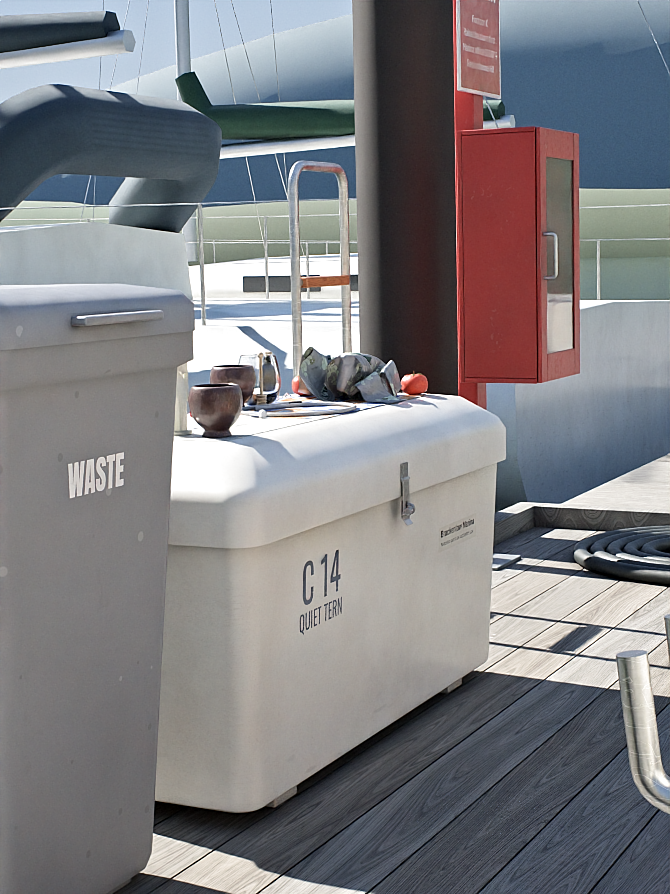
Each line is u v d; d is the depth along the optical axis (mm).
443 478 3128
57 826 2150
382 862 2433
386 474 2889
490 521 3429
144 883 2373
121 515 2208
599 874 2366
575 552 4682
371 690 2940
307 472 2638
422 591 3121
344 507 2740
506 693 3340
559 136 4469
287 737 2650
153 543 2290
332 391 3291
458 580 3288
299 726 2687
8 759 2041
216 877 2390
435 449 3089
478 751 2959
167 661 2579
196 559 2521
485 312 4457
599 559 4525
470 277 4464
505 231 4402
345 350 4239
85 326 2051
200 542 2492
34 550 2037
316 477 2656
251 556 2502
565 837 2518
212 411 2641
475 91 4526
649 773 877
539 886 2327
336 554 2763
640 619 3972
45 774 2112
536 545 4992
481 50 4554
